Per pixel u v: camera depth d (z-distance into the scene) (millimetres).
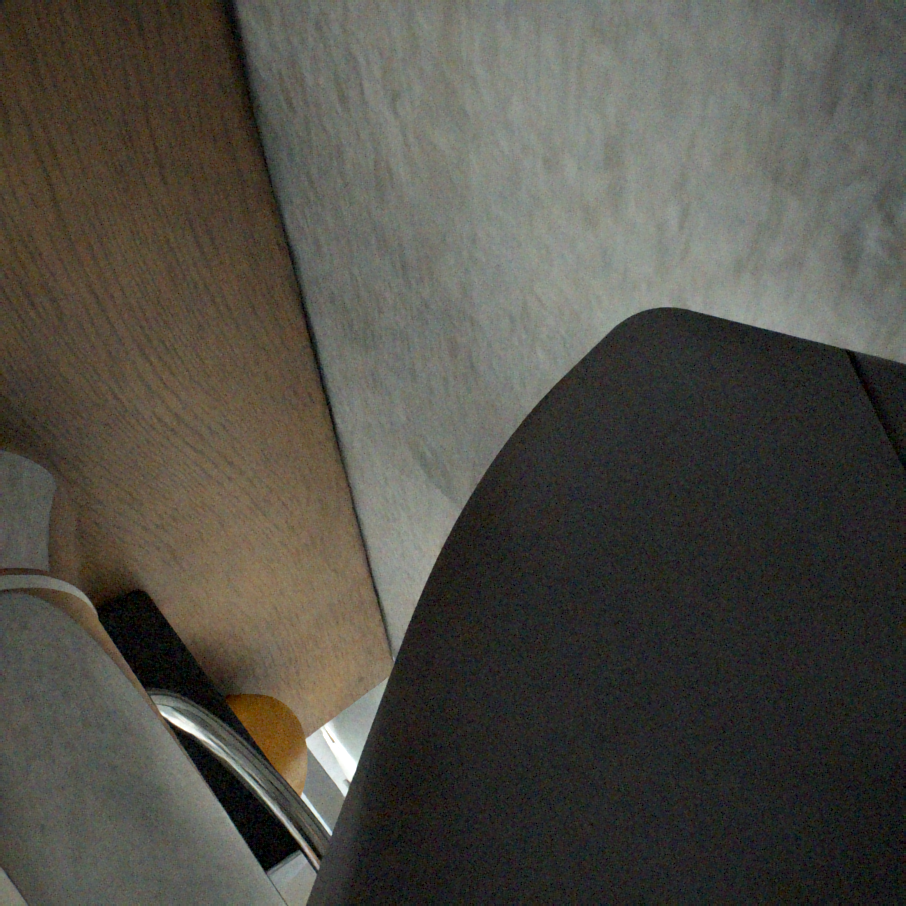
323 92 223
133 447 317
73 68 215
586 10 139
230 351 313
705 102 131
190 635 428
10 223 233
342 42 202
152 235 261
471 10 160
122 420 305
